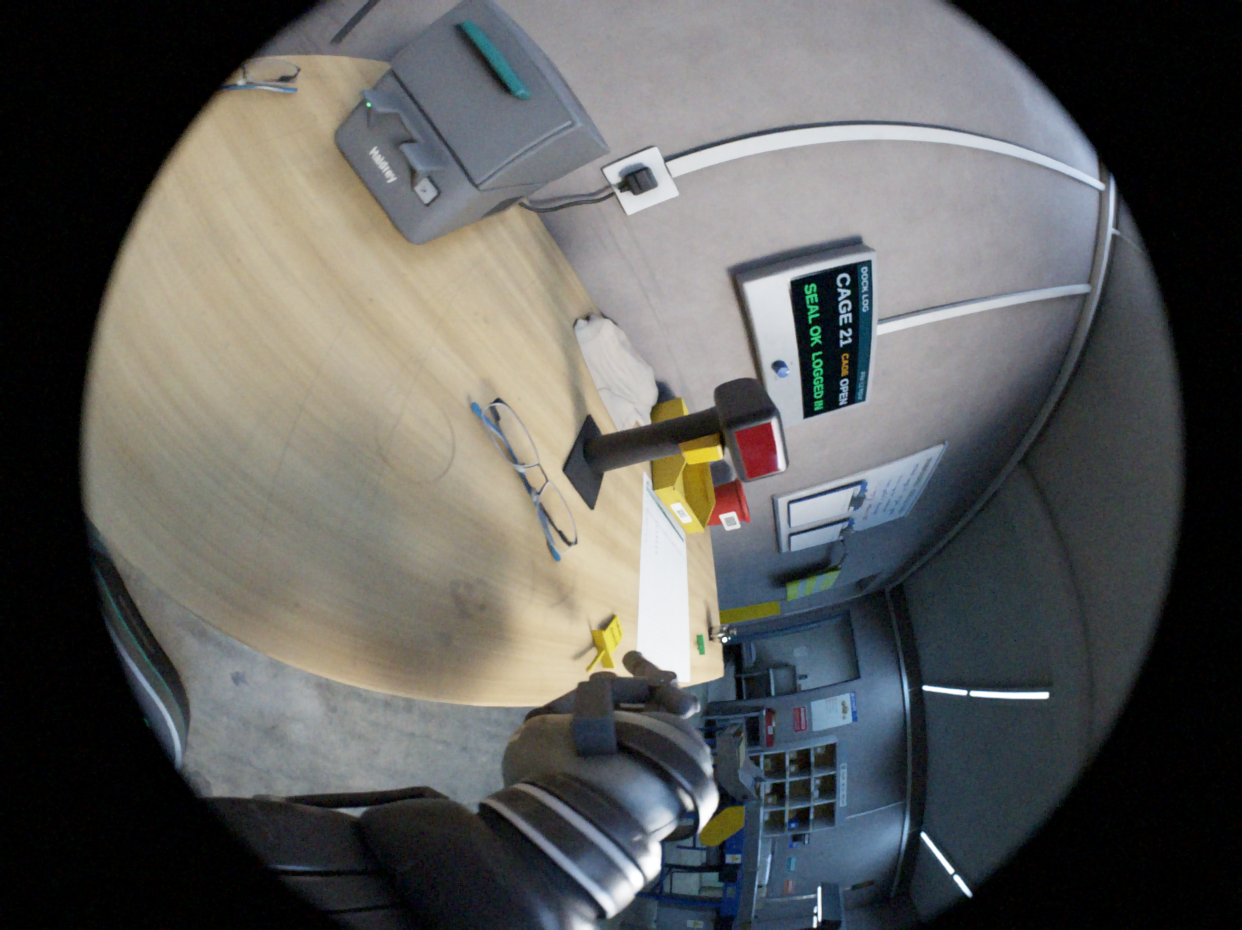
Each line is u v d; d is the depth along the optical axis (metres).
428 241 0.156
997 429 0.685
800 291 0.420
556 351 0.330
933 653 1.932
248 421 0.059
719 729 1.684
